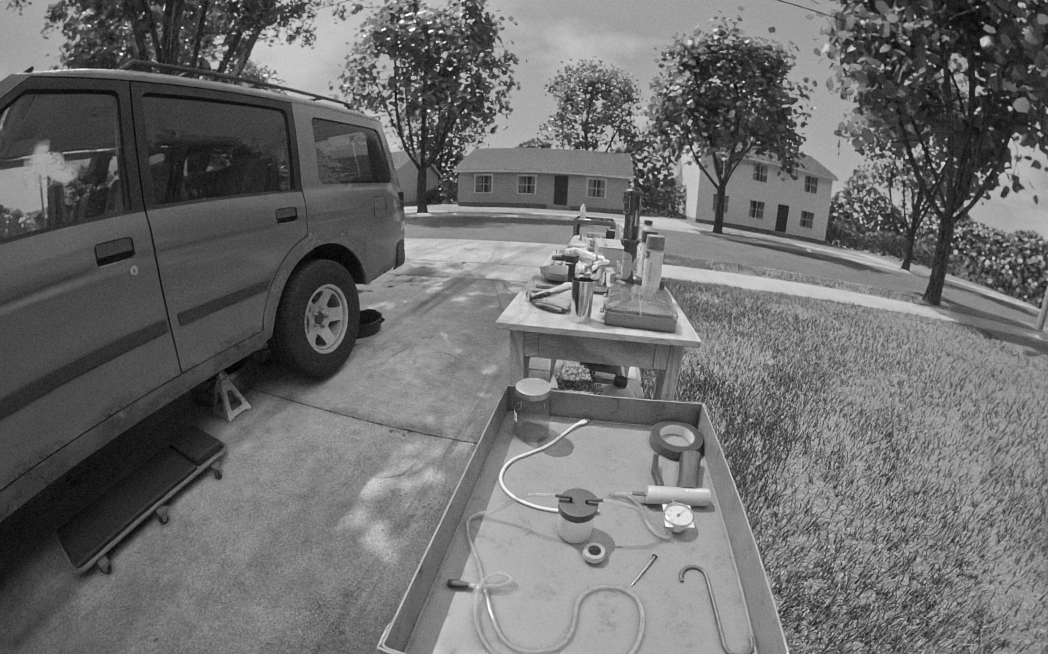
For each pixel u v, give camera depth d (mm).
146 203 754
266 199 1329
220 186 1563
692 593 419
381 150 2456
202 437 1179
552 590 435
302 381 1976
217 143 2010
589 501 517
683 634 358
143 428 1239
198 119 1437
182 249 918
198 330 1033
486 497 604
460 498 547
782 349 2742
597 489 636
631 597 422
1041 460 985
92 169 931
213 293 1089
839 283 6503
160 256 826
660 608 401
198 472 1037
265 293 1392
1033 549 530
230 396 1627
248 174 1520
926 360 2604
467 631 363
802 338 3131
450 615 383
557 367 1960
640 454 734
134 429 1207
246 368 1800
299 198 1543
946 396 1865
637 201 1094
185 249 931
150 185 758
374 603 824
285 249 1482
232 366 1944
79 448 522
